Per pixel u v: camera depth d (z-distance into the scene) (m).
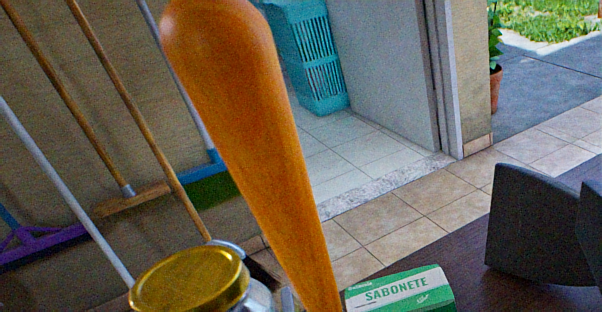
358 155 2.391
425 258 0.494
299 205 0.205
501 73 2.500
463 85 2.082
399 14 2.008
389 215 1.987
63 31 1.217
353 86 2.641
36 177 1.332
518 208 0.423
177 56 0.156
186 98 1.407
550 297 0.439
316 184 2.211
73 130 1.330
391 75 2.290
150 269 0.294
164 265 0.297
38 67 1.222
